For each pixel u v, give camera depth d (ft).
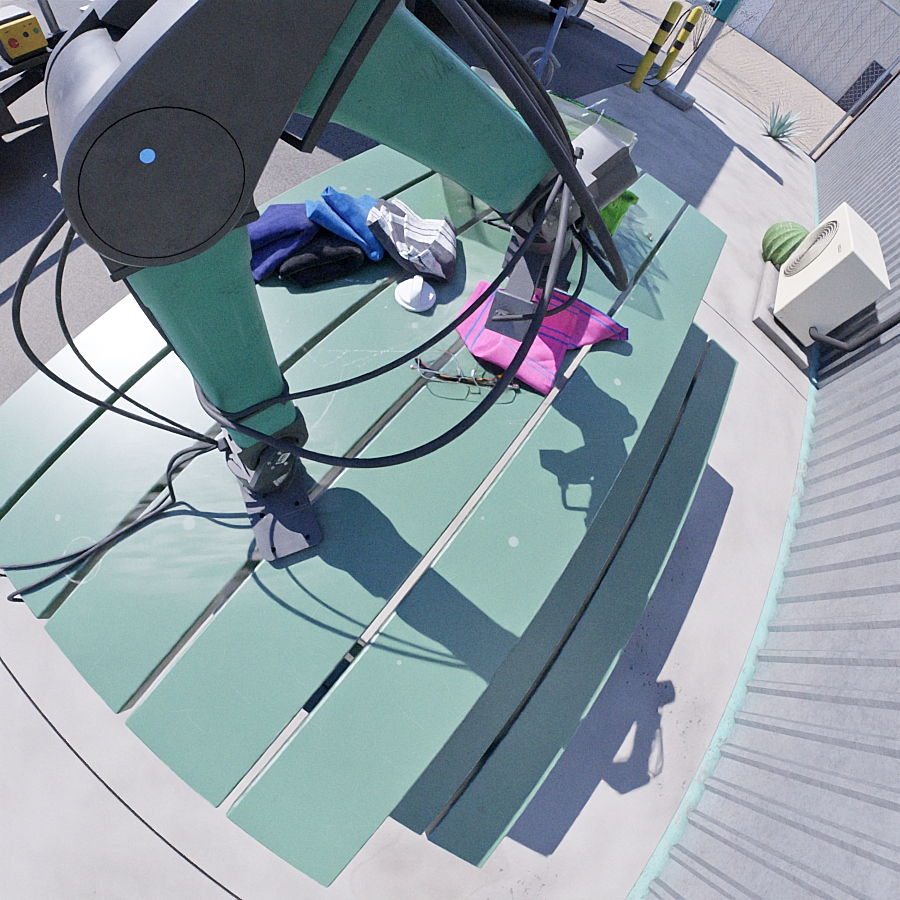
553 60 5.205
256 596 1.307
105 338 1.499
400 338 1.793
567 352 1.964
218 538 1.345
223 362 0.719
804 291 5.540
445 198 2.225
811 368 6.474
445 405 1.718
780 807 2.527
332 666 1.279
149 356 1.519
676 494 2.951
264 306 1.716
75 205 0.274
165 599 1.225
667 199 2.873
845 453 4.777
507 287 1.262
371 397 1.663
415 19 0.391
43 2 3.899
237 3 0.220
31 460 1.251
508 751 2.084
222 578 1.300
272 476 1.186
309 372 1.646
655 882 2.890
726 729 3.695
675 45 10.373
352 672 1.285
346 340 1.735
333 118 0.430
